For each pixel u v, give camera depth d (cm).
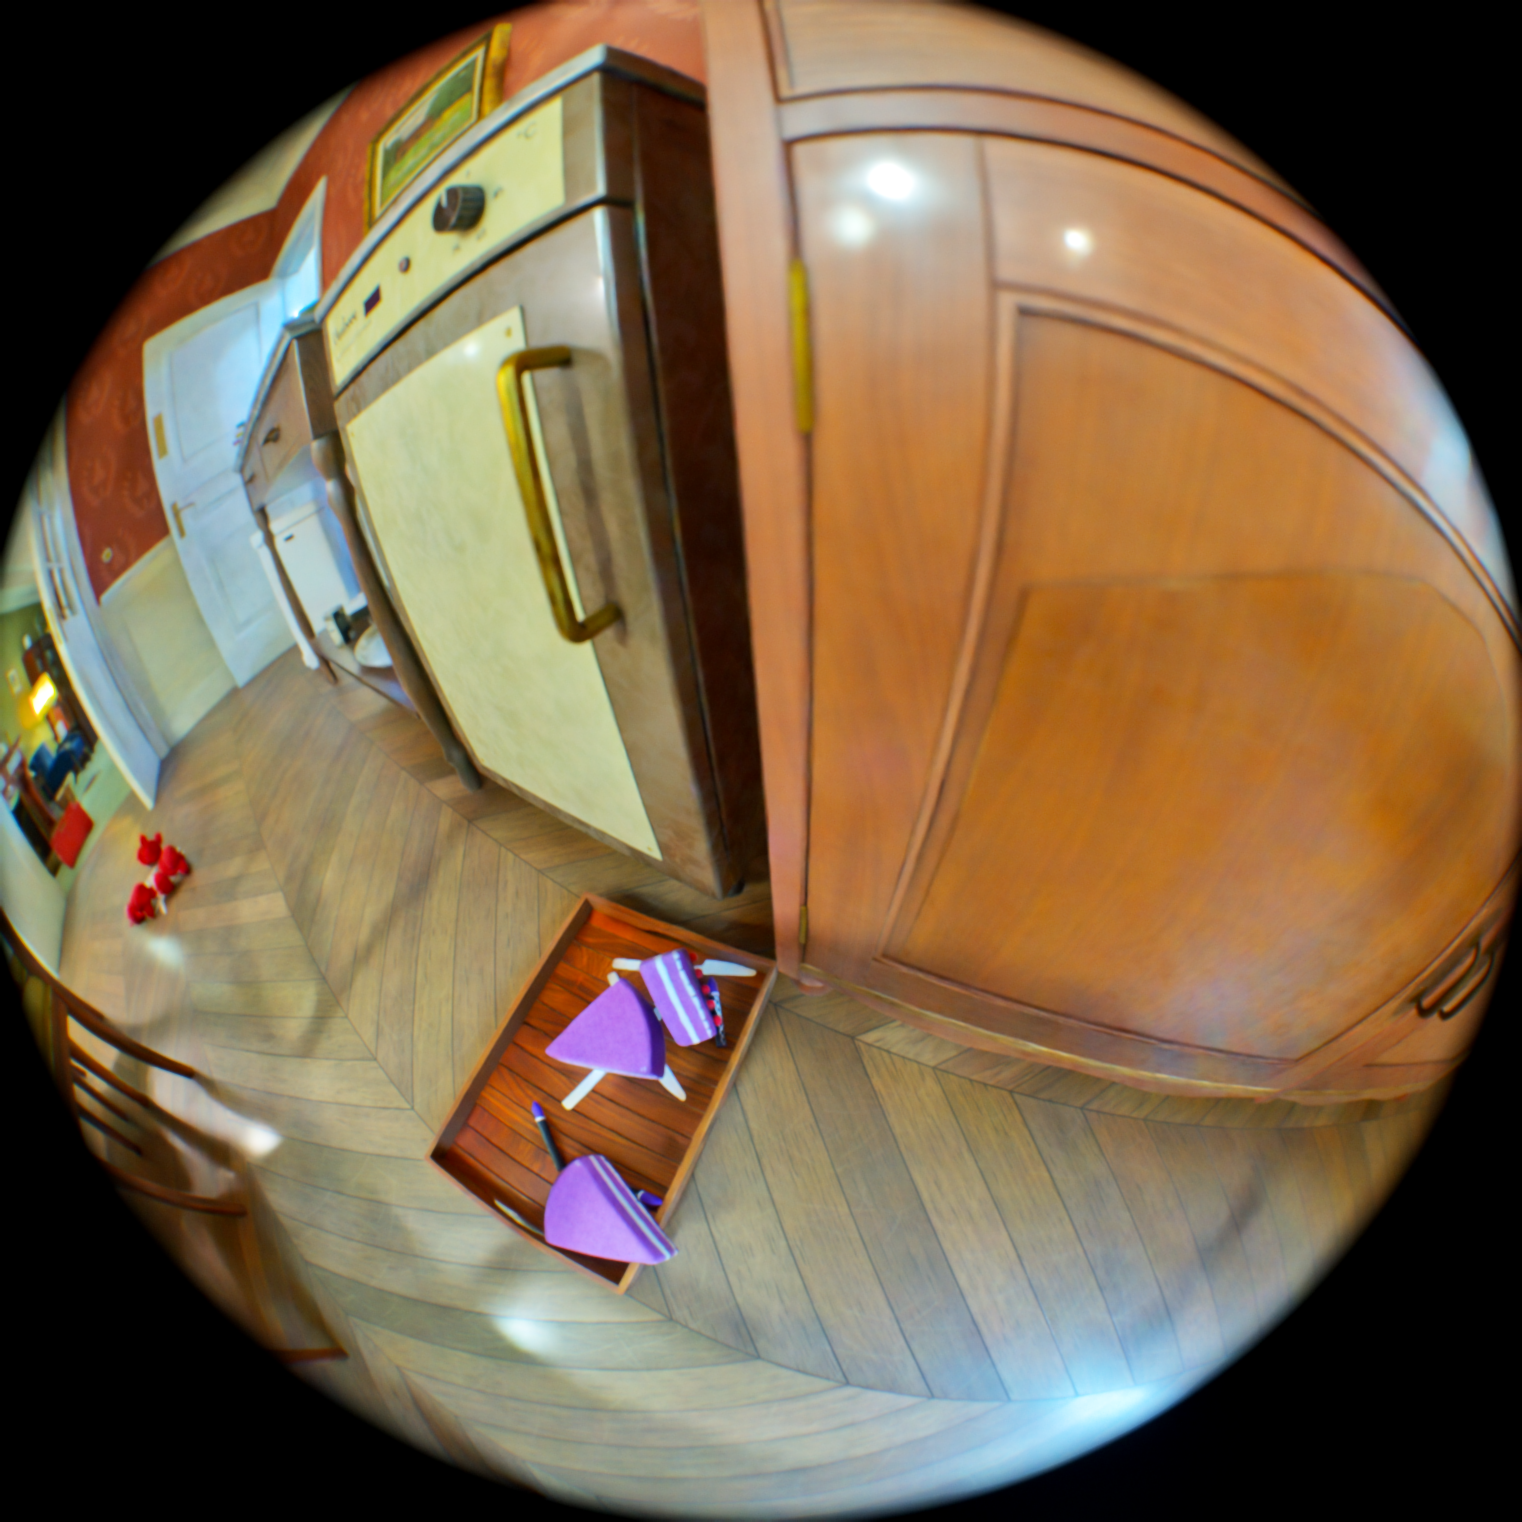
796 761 26.9
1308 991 14.9
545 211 13.0
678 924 63.5
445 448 28.6
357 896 66.1
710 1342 22.0
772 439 15.8
